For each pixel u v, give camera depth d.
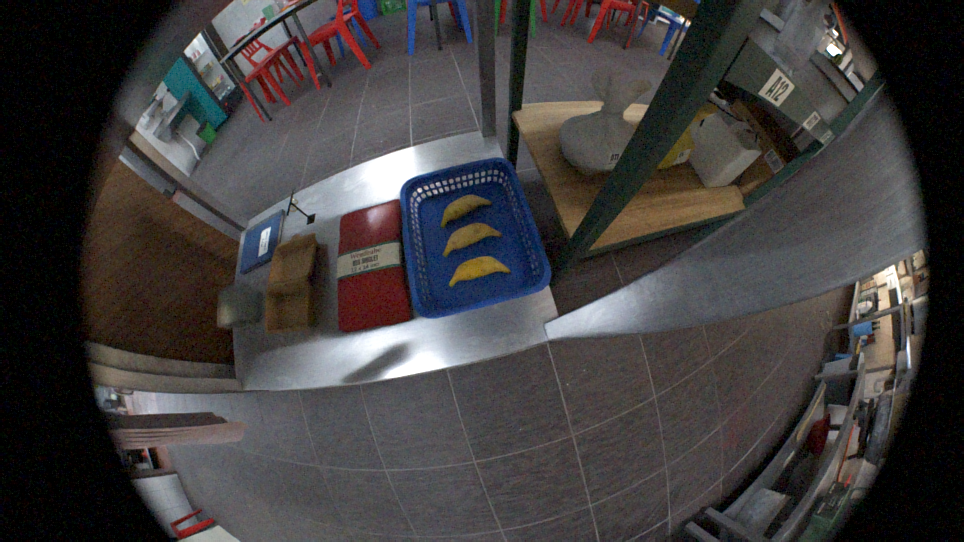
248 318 0.440
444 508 0.491
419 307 0.402
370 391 0.605
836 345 0.561
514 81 0.457
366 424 0.570
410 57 1.197
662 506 0.461
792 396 0.528
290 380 0.403
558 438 0.577
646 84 0.299
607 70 0.305
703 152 0.454
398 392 0.610
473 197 0.513
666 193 0.478
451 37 1.310
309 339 0.438
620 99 0.308
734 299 0.066
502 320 0.466
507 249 0.507
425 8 1.797
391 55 1.237
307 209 0.546
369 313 0.445
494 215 0.532
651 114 0.154
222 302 0.502
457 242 0.481
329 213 0.540
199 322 0.365
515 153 0.710
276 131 1.019
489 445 0.570
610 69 0.302
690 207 0.469
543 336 0.458
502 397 0.616
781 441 0.452
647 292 0.129
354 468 0.514
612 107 0.331
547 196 0.811
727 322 0.674
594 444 0.567
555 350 0.658
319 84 1.180
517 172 0.842
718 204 0.480
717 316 0.077
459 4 0.945
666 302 0.112
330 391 0.594
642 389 0.616
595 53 1.258
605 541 0.429
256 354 0.412
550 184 0.470
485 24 0.305
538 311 0.473
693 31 0.072
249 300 0.457
